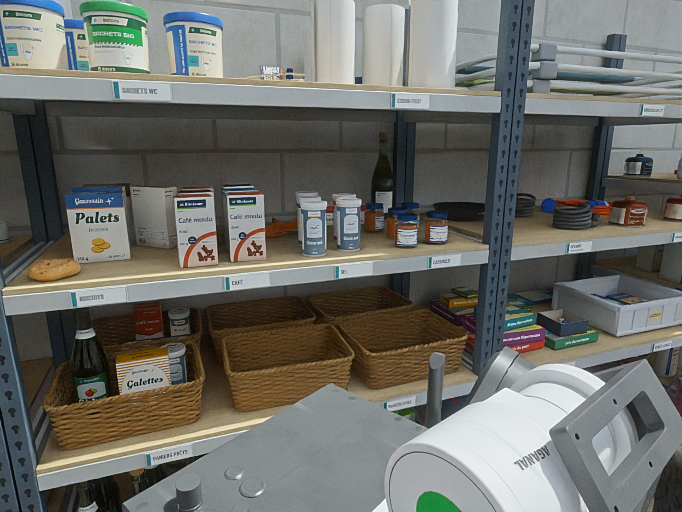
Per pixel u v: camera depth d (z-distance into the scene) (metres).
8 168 1.327
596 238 1.386
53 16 0.843
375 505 0.284
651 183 1.881
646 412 0.205
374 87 1.028
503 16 1.121
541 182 2.045
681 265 1.861
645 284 1.849
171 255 1.125
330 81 1.165
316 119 1.580
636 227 1.503
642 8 2.025
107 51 0.859
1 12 0.803
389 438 0.348
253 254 1.069
